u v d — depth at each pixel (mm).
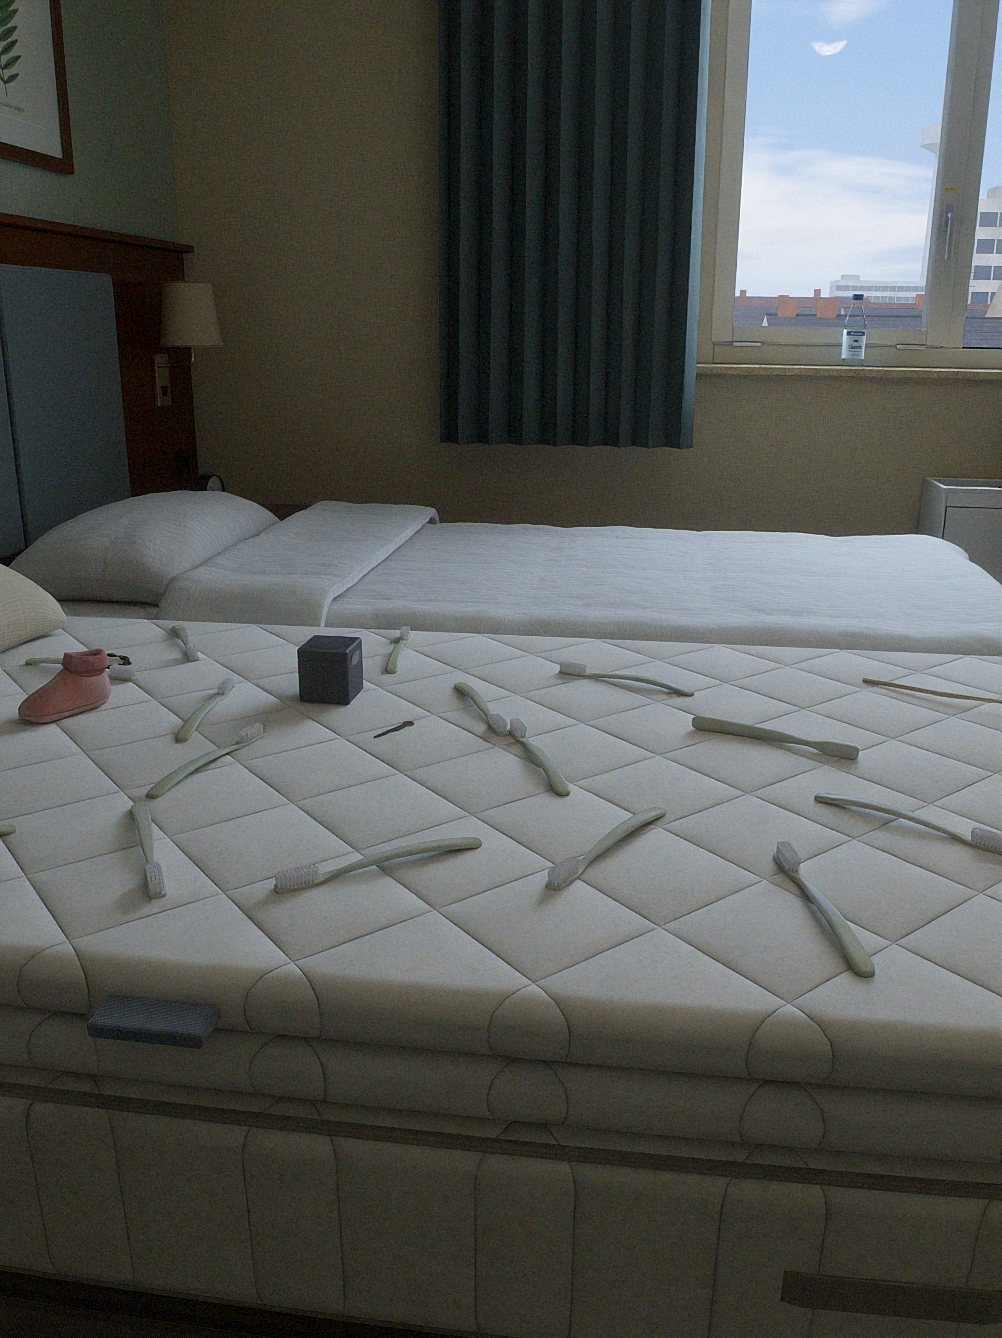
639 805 972
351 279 3057
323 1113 739
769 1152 702
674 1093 690
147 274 2859
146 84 2837
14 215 2187
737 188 2935
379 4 2831
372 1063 717
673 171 2755
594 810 961
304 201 3010
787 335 3032
